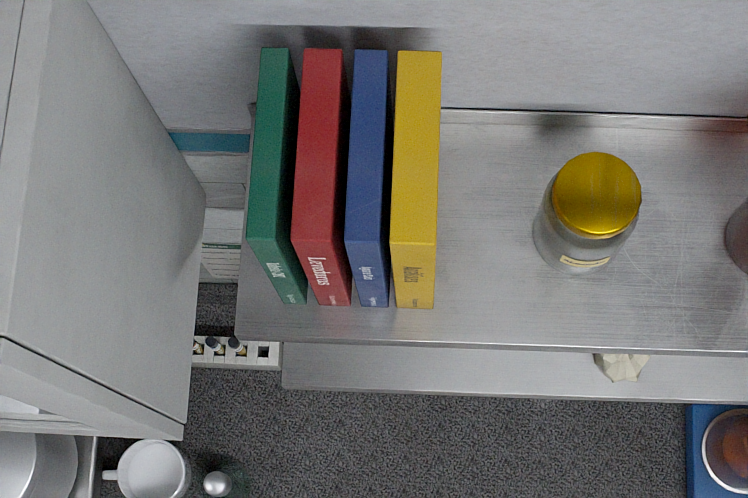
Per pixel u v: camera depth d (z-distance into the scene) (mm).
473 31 863
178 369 1187
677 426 1760
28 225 729
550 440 1763
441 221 1015
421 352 1326
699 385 1301
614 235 889
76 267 832
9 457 1497
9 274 706
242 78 973
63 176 795
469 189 1023
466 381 1315
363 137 801
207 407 1801
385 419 1784
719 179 1015
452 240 1010
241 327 997
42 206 754
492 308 991
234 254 1584
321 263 843
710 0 793
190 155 1175
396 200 787
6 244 711
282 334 993
